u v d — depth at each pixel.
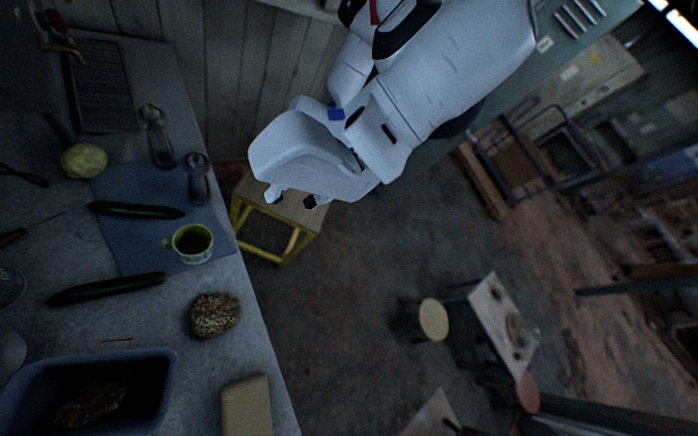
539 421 1.876
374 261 1.961
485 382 1.881
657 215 5.820
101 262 0.550
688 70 3.369
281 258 1.610
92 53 0.738
